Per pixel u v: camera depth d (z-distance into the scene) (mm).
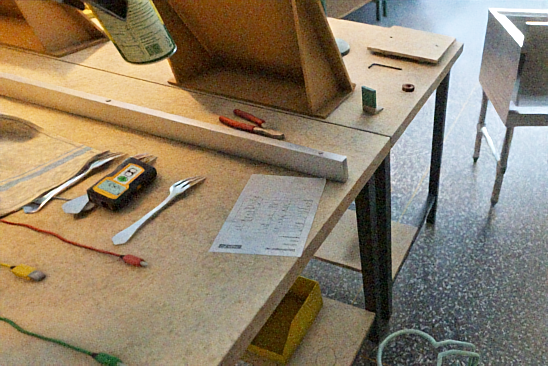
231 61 1053
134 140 803
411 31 1324
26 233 608
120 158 758
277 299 587
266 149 754
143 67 1038
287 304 1266
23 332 491
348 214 1592
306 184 744
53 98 839
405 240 1514
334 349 1174
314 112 920
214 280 574
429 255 1746
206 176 739
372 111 947
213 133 767
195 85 972
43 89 829
